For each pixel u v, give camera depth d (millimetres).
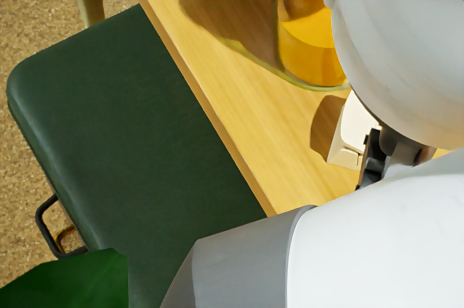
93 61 1169
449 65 241
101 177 1101
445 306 215
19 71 1171
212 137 1114
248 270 231
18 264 1515
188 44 766
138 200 1085
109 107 1137
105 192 1093
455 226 225
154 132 1120
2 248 1528
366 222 234
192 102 1136
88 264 578
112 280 573
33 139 1139
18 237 1535
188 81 776
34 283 568
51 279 570
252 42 765
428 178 242
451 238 223
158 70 1157
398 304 217
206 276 234
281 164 717
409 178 246
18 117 1161
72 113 1138
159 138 1116
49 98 1149
